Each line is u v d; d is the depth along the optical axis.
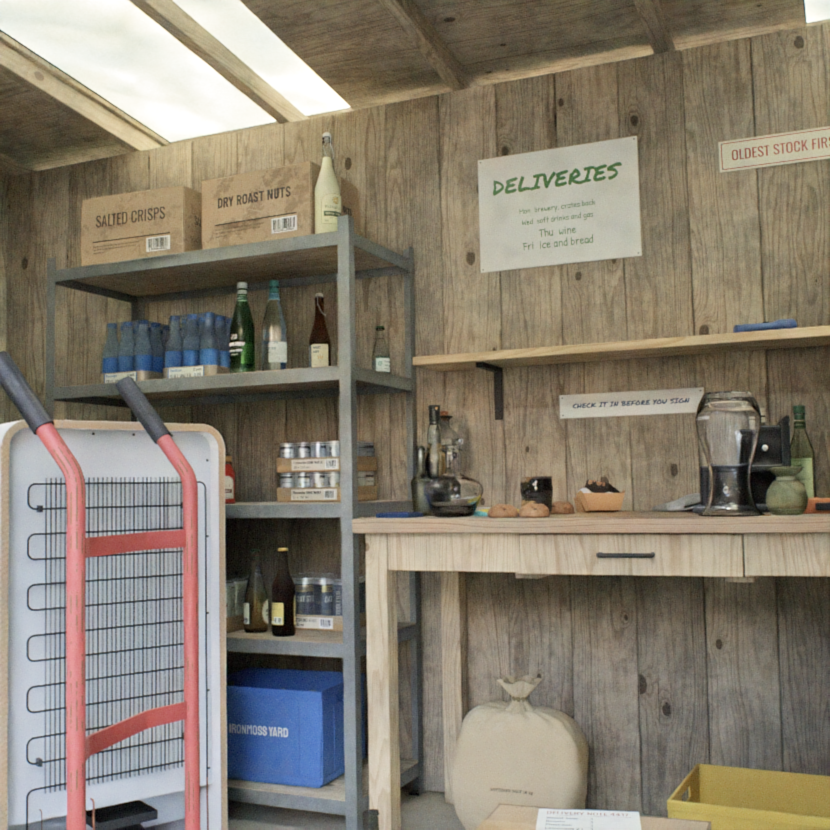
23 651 2.222
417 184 3.245
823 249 2.734
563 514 2.614
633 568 2.310
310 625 2.996
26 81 3.238
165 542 1.631
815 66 2.771
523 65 3.210
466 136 3.185
